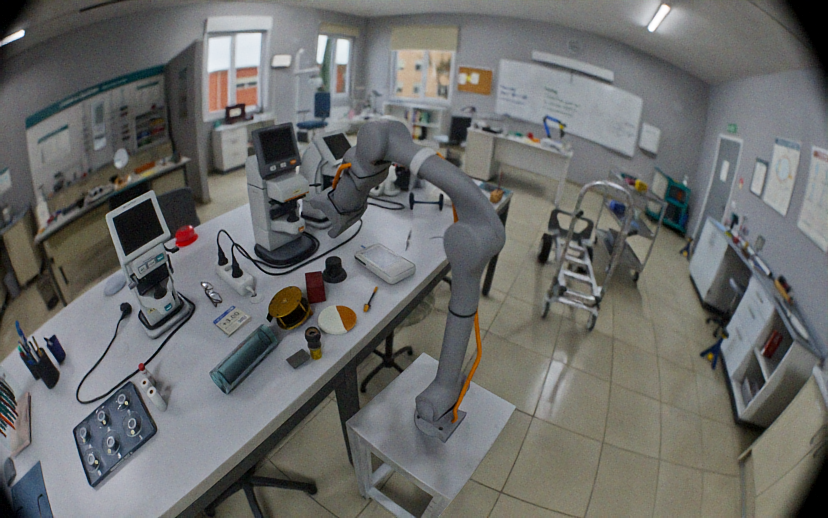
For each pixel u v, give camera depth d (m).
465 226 0.394
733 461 0.689
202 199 3.266
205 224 1.184
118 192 1.484
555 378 1.558
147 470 0.323
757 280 1.119
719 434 0.923
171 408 0.467
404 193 1.583
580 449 1.151
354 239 1.141
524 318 1.998
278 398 0.563
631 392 1.411
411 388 0.742
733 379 1.161
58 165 1.697
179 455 0.385
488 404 0.707
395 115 6.798
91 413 0.341
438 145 6.303
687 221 3.885
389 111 6.783
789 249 0.900
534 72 4.745
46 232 1.054
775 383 0.626
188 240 1.033
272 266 0.946
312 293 0.811
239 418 0.501
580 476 1.022
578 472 1.043
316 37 5.065
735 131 1.957
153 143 3.083
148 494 0.281
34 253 1.391
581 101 4.504
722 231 1.884
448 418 0.628
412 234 1.206
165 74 2.859
